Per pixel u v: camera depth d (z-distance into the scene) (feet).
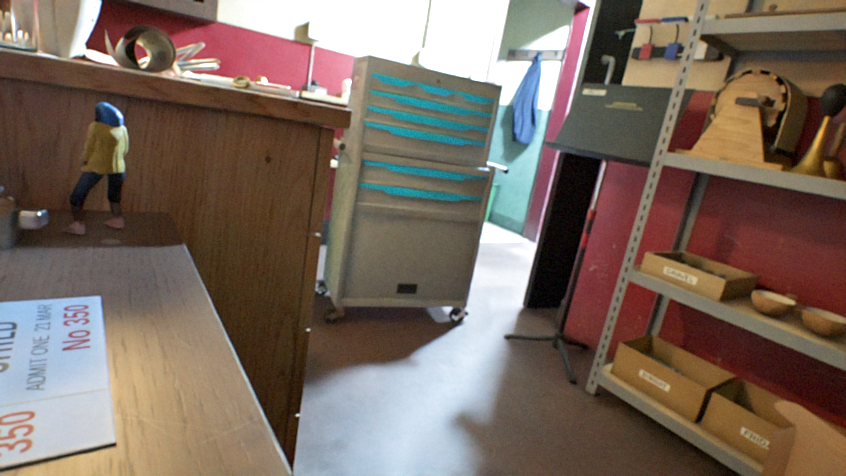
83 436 0.495
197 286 0.923
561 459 4.425
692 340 5.849
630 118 5.674
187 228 1.537
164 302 0.833
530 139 14.159
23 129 1.225
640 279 5.196
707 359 5.700
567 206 7.914
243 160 1.573
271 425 1.957
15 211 0.934
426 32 9.700
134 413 0.549
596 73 7.347
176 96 1.372
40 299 0.762
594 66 7.276
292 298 1.835
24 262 0.884
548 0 13.700
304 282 1.850
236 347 1.762
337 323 6.381
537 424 4.914
